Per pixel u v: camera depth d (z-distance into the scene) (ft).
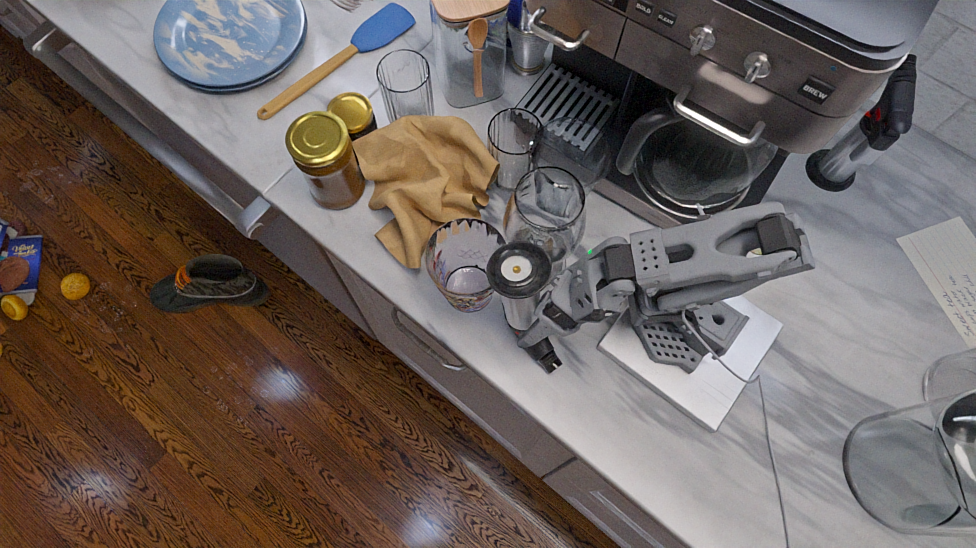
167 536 4.871
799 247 1.739
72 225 5.867
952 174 2.680
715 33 1.621
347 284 3.763
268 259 5.751
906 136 2.751
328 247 2.537
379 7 3.008
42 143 6.201
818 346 2.392
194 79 2.722
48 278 5.667
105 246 5.789
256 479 5.031
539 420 2.281
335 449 5.122
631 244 1.821
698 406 2.251
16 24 5.776
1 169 6.086
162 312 5.553
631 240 1.825
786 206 2.618
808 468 2.224
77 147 6.186
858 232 2.574
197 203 5.967
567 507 4.968
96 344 5.440
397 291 2.464
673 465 2.224
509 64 2.886
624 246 1.837
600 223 2.582
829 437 2.265
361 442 5.144
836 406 2.307
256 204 2.922
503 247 2.005
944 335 2.412
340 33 2.947
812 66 1.536
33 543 4.848
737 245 1.853
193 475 5.040
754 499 2.184
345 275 3.529
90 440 5.138
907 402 2.314
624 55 1.884
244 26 2.879
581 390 2.322
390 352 5.430
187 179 3.002
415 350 4.180
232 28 2.874
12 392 5.281
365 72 2.863
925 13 1.491
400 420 5.213
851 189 2.650
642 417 2.286
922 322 2.431
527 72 2.855
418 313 2.430
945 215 2.606
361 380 5.337
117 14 2.979
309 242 3.381
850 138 2.420
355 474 5.050
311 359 5.402
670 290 1.966
